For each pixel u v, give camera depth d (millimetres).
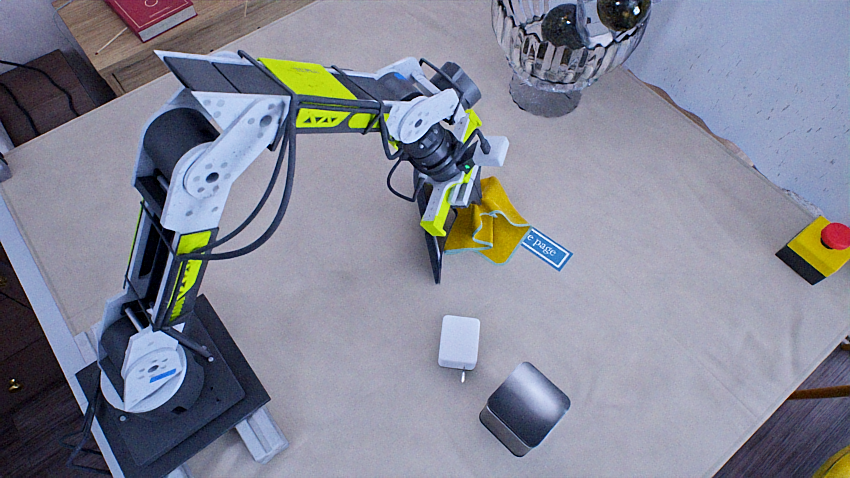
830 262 784
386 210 884
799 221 878
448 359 730
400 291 818
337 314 801
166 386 623
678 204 892
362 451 713
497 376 759
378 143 948
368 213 882
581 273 833
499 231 855
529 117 976
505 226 865
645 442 720
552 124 969
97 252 847
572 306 808
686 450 715
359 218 877
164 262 561
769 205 892
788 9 756
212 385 691
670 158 935
